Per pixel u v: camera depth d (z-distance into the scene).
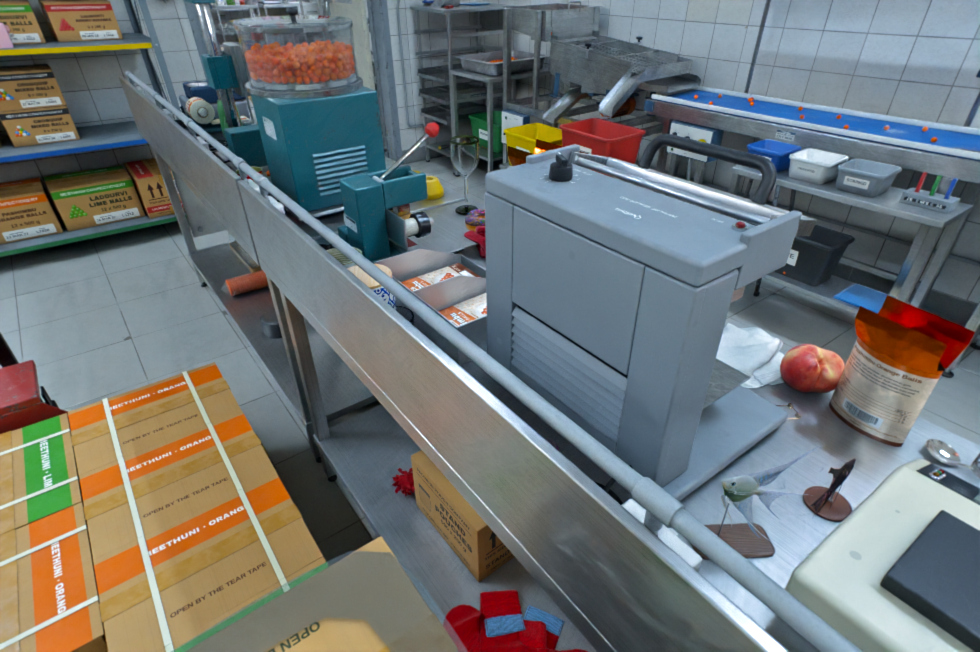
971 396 2.291
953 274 2.690
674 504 0.525
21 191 3.220
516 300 0.875
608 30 3.766
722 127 2.781
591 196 0.743
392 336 0.877
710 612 0.479
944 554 0.619
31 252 3.464
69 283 3.140
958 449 0.892
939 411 2.217
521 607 1.352
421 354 0.806
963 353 2.327
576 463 0.868
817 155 2.368
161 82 3.651
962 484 0.759
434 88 4.696
